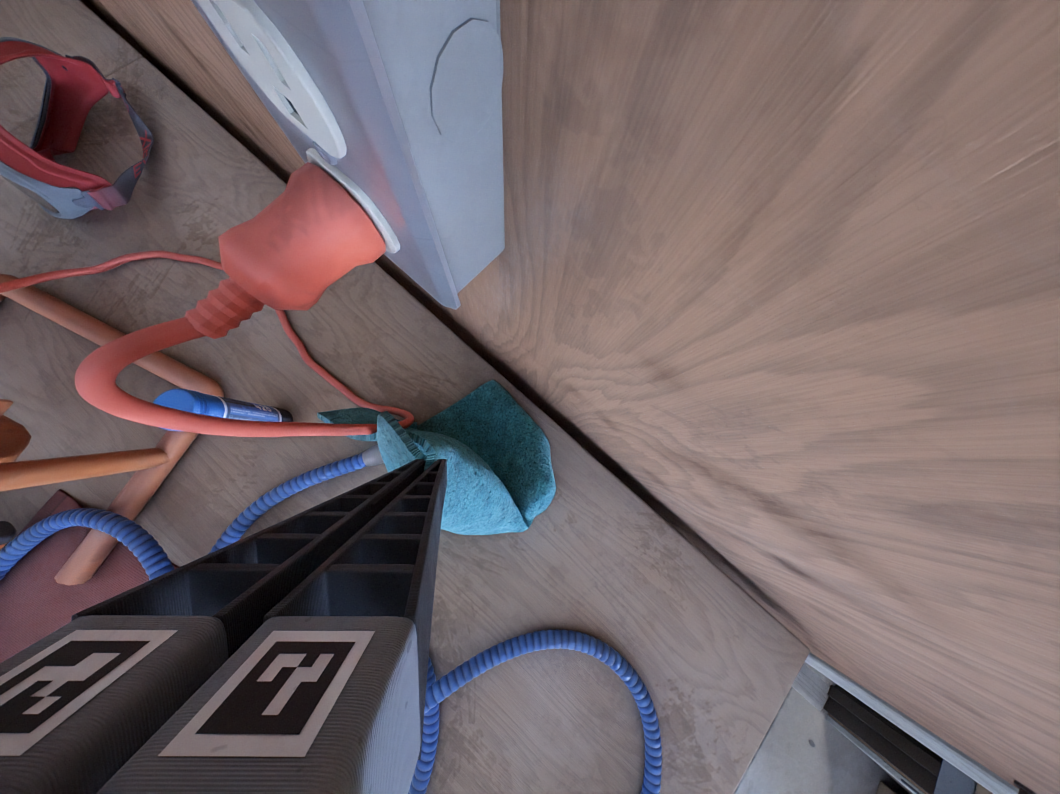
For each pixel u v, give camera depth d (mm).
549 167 87
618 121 65
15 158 259
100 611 56
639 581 285
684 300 90
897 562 115
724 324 87
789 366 82
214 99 332
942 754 276
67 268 306
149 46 359
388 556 81
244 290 95
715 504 204
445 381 310
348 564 69
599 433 274
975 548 85
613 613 278
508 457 282
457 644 265
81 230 314
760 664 278
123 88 351
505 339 254
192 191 331
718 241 70
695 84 52
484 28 64
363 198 94
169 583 65
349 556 76
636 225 82
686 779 257
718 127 55
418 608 58
